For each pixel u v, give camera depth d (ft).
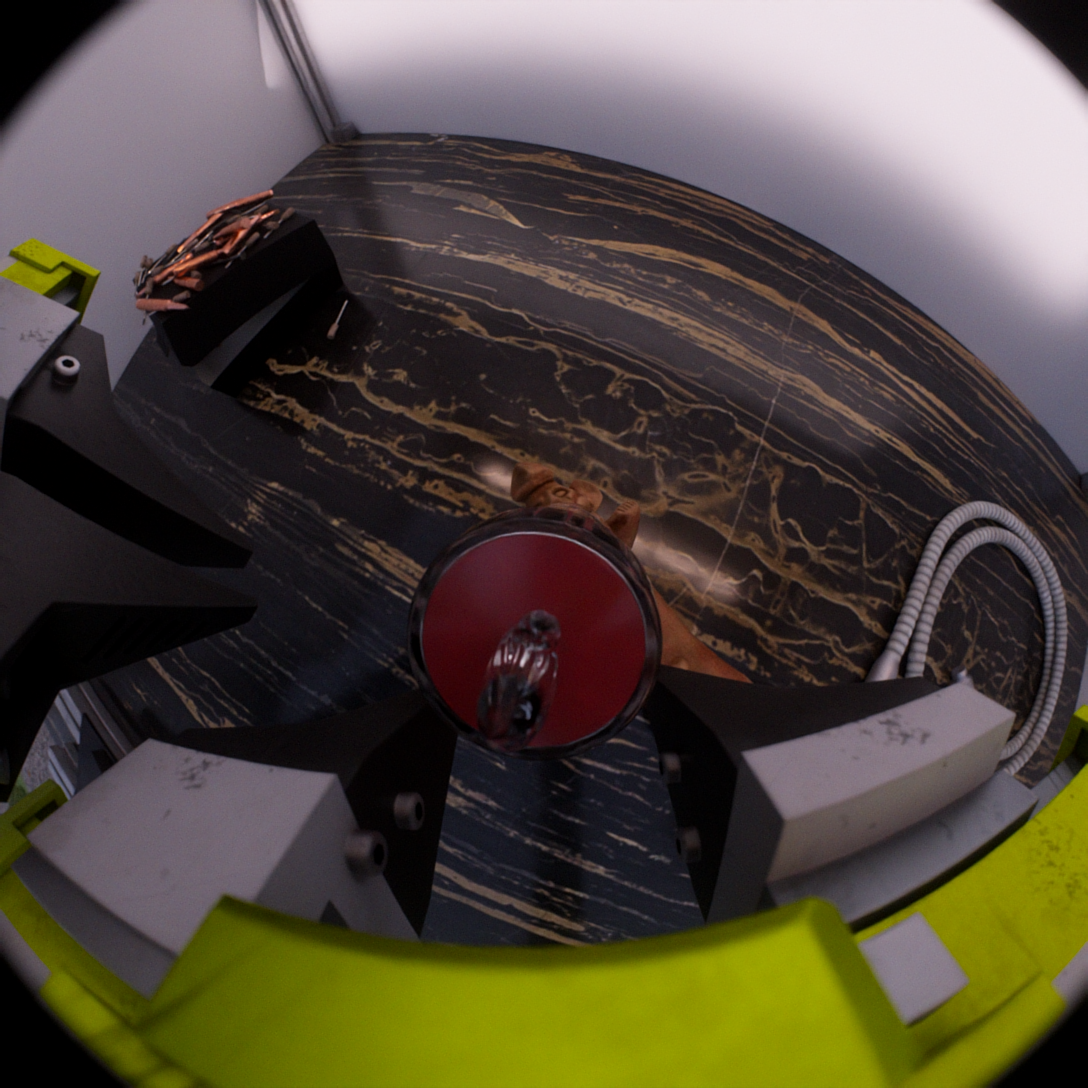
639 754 0.817
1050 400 0.846
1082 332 0.535
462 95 1.007
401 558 0.900
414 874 0.166
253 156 1.019
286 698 0.843
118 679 0.841
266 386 0.997
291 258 0.829
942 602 0.855
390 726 0.193
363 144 1.250
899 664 0.831
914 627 0.832
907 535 0.891
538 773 0.813
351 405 0.973
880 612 0.857
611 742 0.824
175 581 0.171
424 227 1.094
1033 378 0.852
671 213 1.091
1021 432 0.952
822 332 1.002
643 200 1.104
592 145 1.116
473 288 1.033
